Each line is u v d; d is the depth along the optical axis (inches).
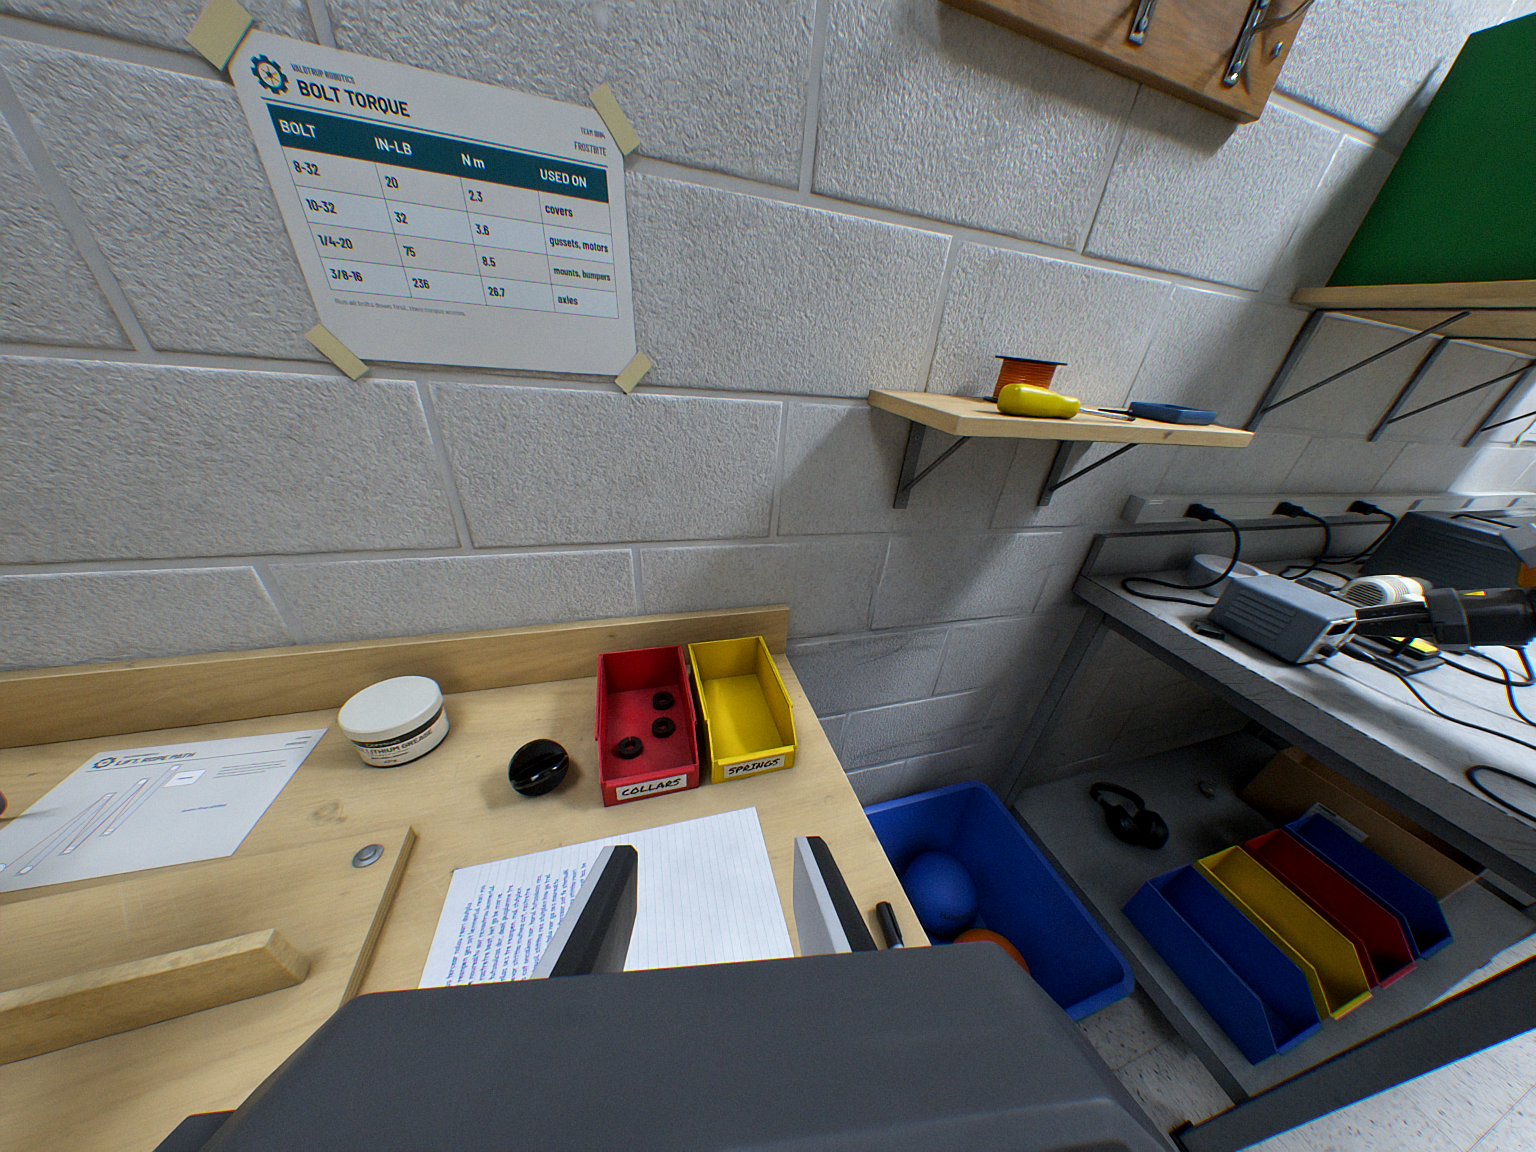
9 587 17.58
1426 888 41.57
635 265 18.59
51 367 15.16
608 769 21.37
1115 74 20.47
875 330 22.83
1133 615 33.52
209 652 20.83
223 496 18.21
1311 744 26.04
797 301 21.09
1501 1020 20.67
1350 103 24.58
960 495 29.77
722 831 19.39
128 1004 11.74
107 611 18.90
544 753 19.90
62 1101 11.08
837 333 22.34
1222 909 38.40
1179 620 31.92
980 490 30.08
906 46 17.79
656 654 25.25
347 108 14.32
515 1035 2.13
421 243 16.29
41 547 17.30
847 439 25.31
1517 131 23.20
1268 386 33.59
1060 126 20.83
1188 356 29.85
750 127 17.56
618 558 24.66
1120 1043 39.29
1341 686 26.71
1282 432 36.86
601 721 20.59
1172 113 22.04
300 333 16.58
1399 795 23.11
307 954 13.94
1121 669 48.19
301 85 13.86
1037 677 43.95
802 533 27.48
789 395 23.19
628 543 24.48
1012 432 18.95
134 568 18.53
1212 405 32.79
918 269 22.02
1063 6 18.02
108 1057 11.76
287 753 20.53
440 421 19.17
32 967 13.08
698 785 21.03
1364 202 28.07
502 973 14.58
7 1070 11.41
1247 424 34.98
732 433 23.20
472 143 15.48
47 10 12.07
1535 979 19.78
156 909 14.54
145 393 16.12
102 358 15.45
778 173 18.53
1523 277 23.30
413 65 14.37
